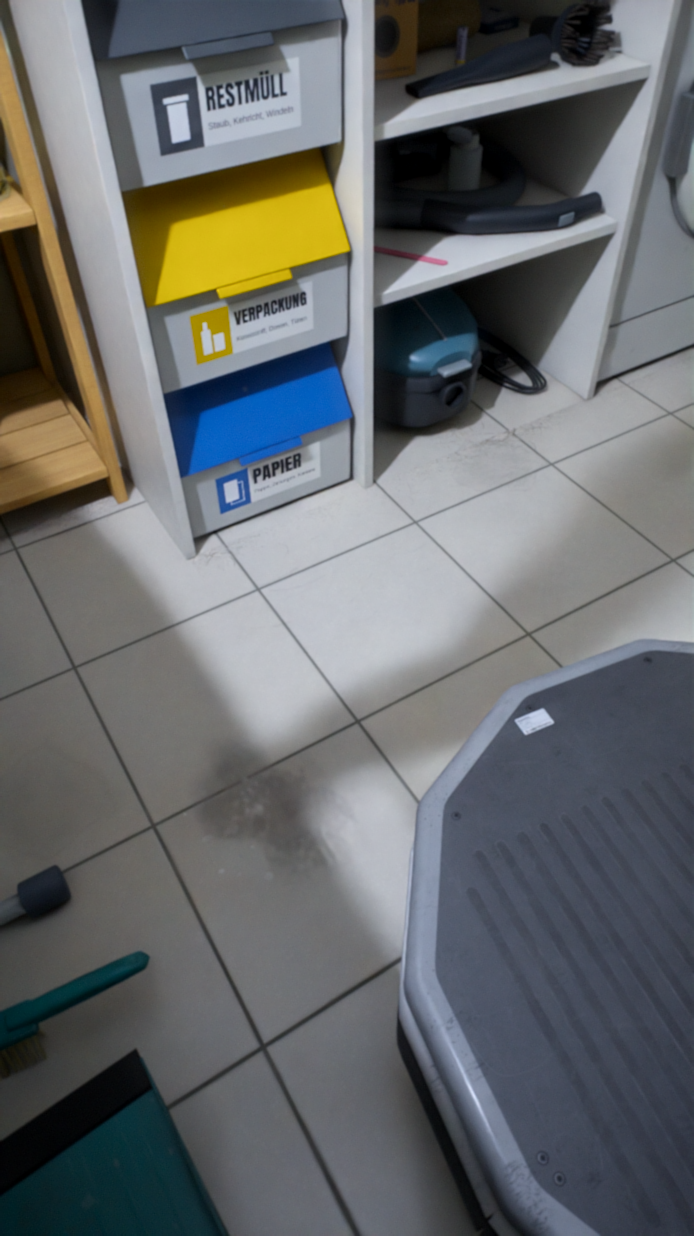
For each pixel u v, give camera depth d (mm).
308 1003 906
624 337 1645
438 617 1284
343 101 1077
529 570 1351
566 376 1693
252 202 1123
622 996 654
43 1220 776
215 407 1290
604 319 1545
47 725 1157
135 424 1299
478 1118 604
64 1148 813
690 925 691
